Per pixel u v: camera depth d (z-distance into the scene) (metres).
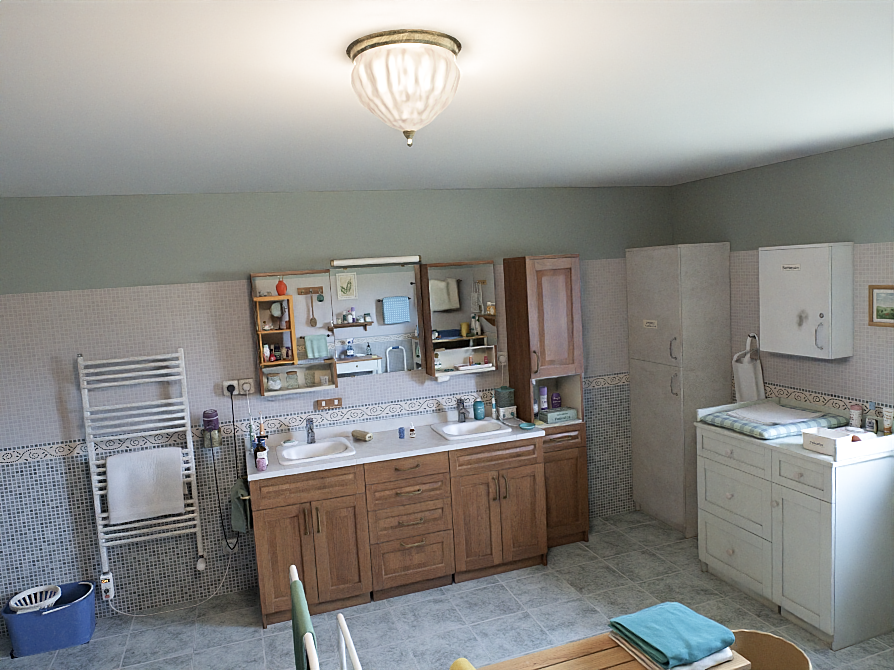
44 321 3.372
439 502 3.621
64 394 3.427
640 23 1.394
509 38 1.443
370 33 1.363
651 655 2.097
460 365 4.138
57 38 1.279
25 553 3.419
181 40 1.335
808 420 3.299
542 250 4.301
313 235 3.804
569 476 4.095
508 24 1.358
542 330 3.960
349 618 3.430
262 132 2.214
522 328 4.008
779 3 1.320
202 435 3.673
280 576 3.359
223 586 3.772
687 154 3.229
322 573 3.430
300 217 3.772
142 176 2.931
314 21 1.281
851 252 3.275
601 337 4.490
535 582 3.704
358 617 3.435
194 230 3.588
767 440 3.177
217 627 3.410
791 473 3.021
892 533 2.952
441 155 2.866
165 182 3.141
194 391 3.642
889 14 1.412
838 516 2.827
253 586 3.829
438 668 2.949
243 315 3.699
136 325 3.519
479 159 3.030
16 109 1.748
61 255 3.382
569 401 4.246
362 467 3.460
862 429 3.263
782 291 3.520
